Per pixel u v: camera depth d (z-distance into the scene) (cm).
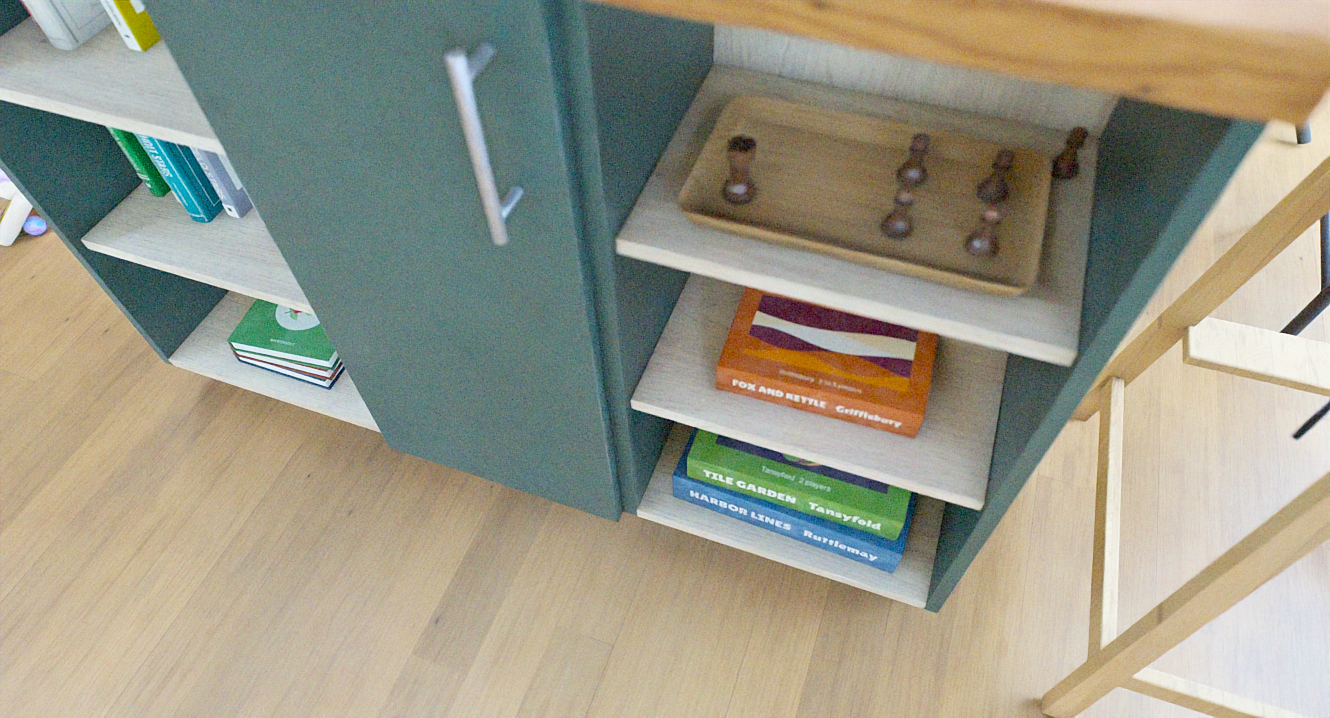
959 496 85.5
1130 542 119.0
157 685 110.3
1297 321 131.5
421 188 71.8
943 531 107.2
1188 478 124.8
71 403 137.9
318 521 123.9
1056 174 76.0
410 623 114.4
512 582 117.6
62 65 91.0
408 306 88.1
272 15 62.0
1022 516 121.8
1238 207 158.6
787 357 90.7
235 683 110.2
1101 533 106.1
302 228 83.5
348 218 79.3
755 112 81.3
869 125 78.6
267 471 129.2
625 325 83.8
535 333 83.5
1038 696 106.9
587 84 59.3
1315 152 167.3
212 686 110.1
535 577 117.9
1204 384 134.8
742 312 94.7
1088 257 70.5
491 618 114.6
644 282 86.2
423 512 124.4
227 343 132.0
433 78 61.3
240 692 109.5
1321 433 128.9
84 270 156.0
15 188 157.1
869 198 74.3
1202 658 109.2
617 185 70.2
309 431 133.4
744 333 92.8
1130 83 42.0
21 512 126.1
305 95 67.7
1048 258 70.5
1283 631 111.1
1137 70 41.4
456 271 79.8
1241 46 38.9
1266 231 89.8
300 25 61.8
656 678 109.3
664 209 75.1
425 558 120.0
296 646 112.9
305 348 121.9
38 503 126.9
